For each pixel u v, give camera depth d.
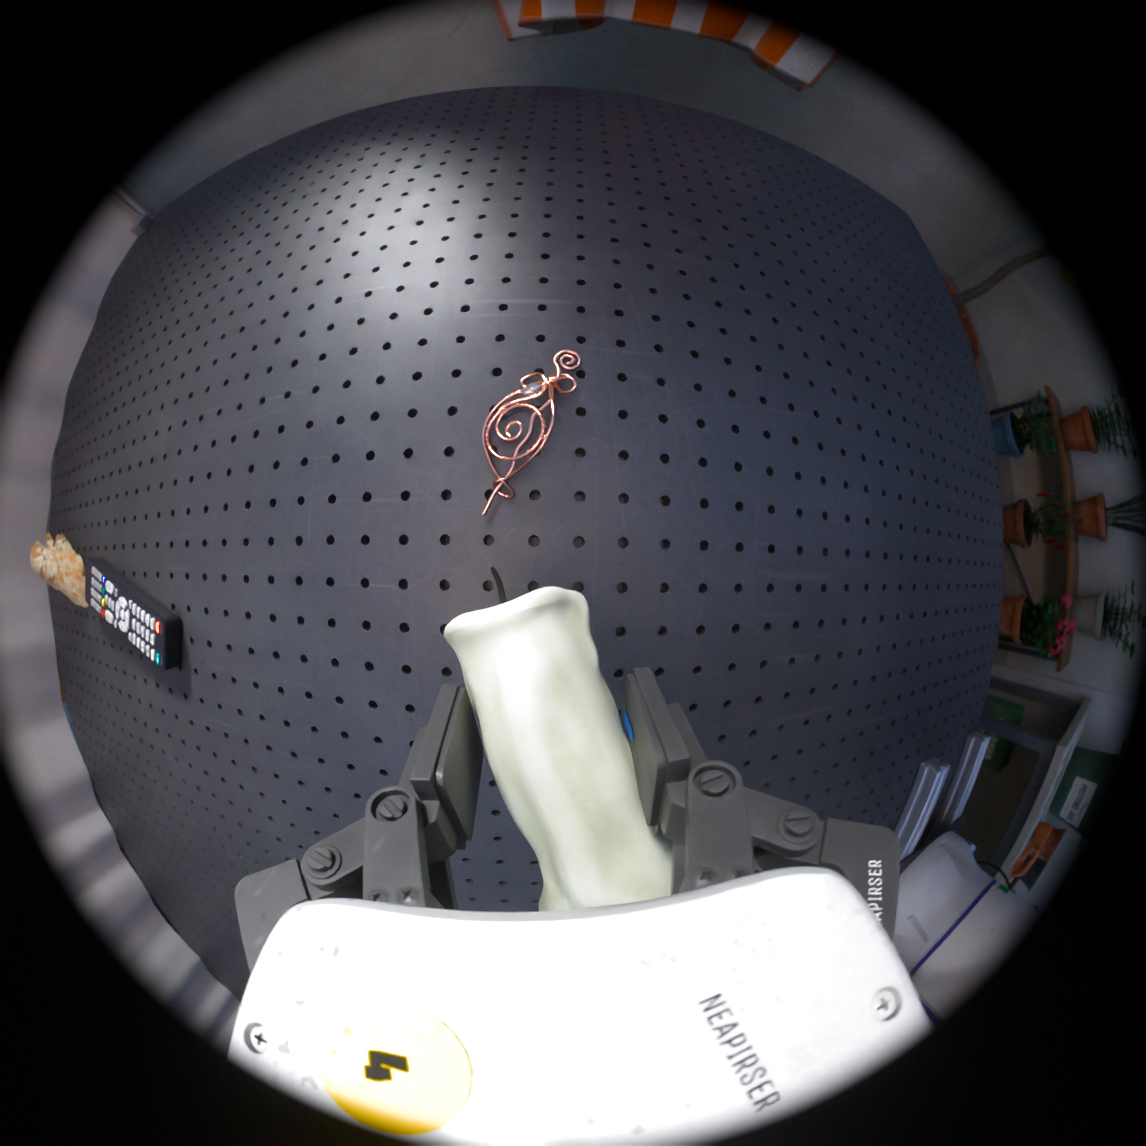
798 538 0.216
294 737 0.199
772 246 0.207
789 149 0.203
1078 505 0.318
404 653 0.203
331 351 0.191
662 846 0.090
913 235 0.220
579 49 0.248
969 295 0.470
